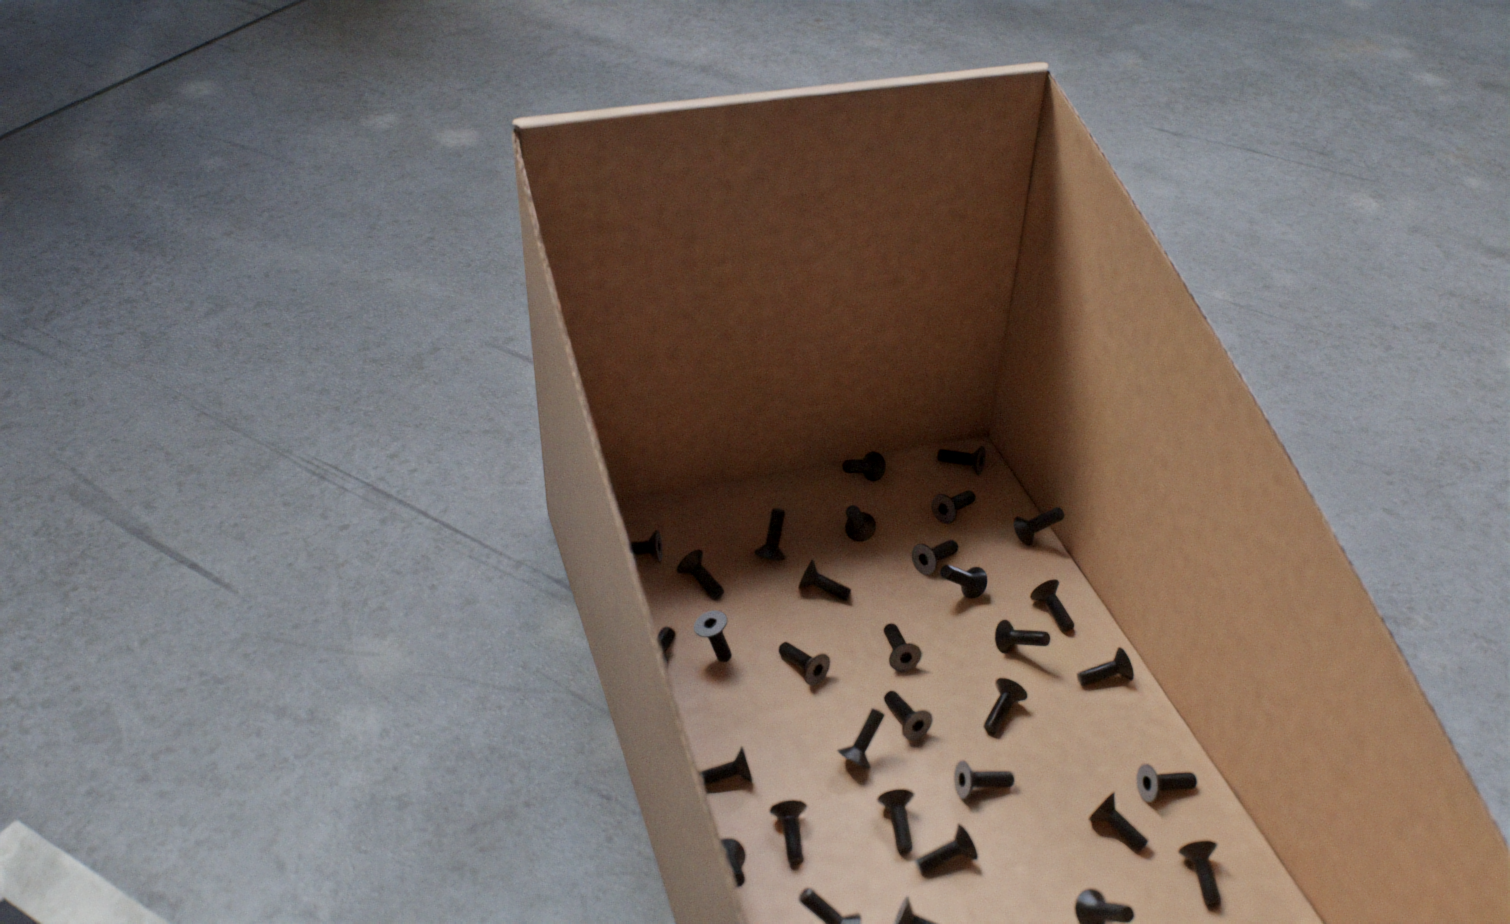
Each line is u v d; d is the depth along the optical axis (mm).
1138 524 713
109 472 807
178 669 701
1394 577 786
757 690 703
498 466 825
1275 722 631
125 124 1112
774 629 734
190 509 787
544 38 1261
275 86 1170
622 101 1176
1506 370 939
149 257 973
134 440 829
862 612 746
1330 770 600
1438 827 543
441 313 938
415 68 1206
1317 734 605
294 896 609
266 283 956
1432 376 931
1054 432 779
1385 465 859
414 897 611
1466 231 1073
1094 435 739
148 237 992
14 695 685
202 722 677
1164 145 1157
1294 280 1012
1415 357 946
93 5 1273
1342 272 1022
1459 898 538
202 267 967
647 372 751
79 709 680
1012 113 718
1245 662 646
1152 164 1132
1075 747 684
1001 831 646
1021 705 703
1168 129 1179
